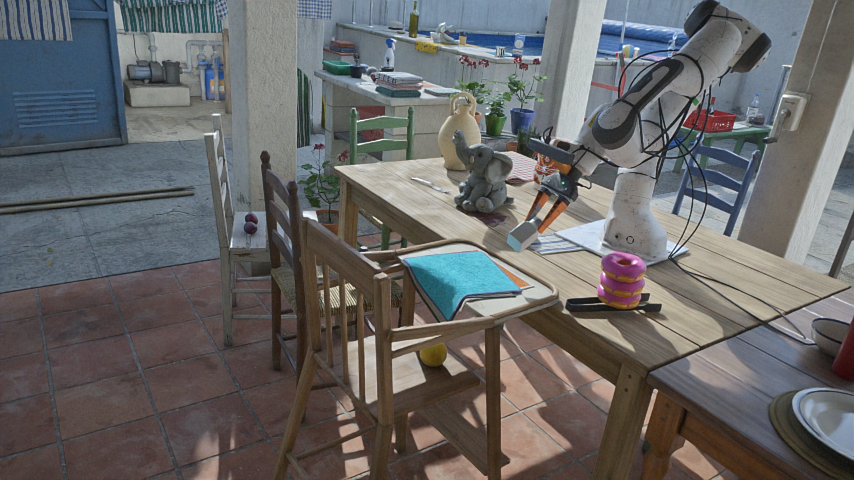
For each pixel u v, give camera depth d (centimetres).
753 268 179.1
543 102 392.4
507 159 197.5
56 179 408.9
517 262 167.5
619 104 139.7
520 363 255.7
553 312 145.3
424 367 150.1
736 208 284.5
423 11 831.7
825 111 257.1
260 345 250.5
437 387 143.1
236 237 238.7
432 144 391.1
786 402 116.7
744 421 110.9
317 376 235.1
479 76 552.9
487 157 196.8
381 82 369.6
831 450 104.7
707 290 161.9
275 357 232.4
